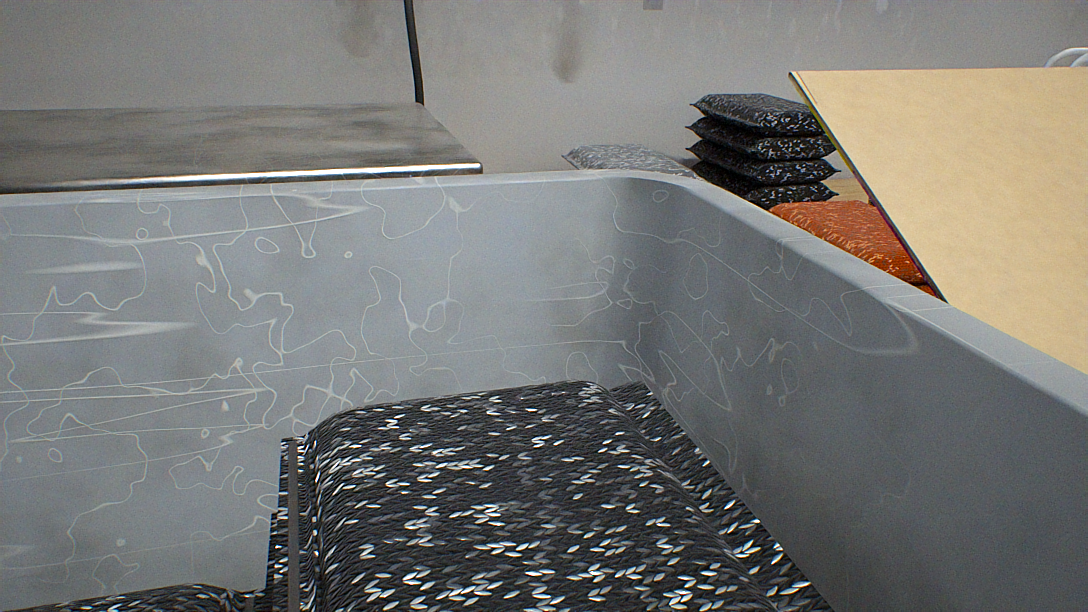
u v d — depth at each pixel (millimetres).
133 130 493
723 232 224
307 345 245
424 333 255
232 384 242
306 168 409
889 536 161
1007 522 134
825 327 180
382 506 149
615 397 204
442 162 429
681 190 247
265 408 247
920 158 223
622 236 262
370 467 161
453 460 164
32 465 233
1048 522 126
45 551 241
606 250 264
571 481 159
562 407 186
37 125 501
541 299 263
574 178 255
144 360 233
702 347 236
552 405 187
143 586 253
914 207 208
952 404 145
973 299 190
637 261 263
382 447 168
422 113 581
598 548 140
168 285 229
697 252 238
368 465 162
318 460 171
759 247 206
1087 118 251
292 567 147
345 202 236
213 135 485
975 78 255
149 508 246
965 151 228
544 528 145
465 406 185
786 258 194
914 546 154
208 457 247
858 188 845
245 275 234
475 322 259
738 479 217
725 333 223
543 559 137
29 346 223
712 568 136
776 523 199
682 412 249
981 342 143
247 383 244
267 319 240
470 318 258
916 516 154
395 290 248
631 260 264
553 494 154
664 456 179
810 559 186
